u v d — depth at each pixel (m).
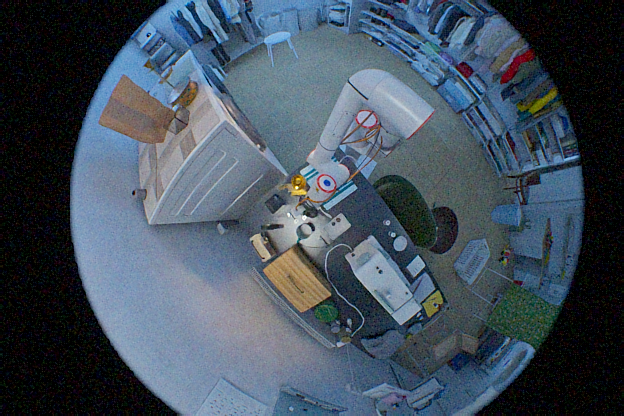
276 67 1.687
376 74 0.267
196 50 1.017
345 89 0.344
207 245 0.732
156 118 0.296
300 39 1.736
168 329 0.206
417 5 0.531
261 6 0.924
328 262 0.833
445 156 1.597
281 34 1.269
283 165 1.596
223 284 0.649
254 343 0.499
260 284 0.891
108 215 0.157
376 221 0.844
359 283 0.824
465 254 1.477
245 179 0.795
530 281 0.883
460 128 1.623
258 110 1.640
